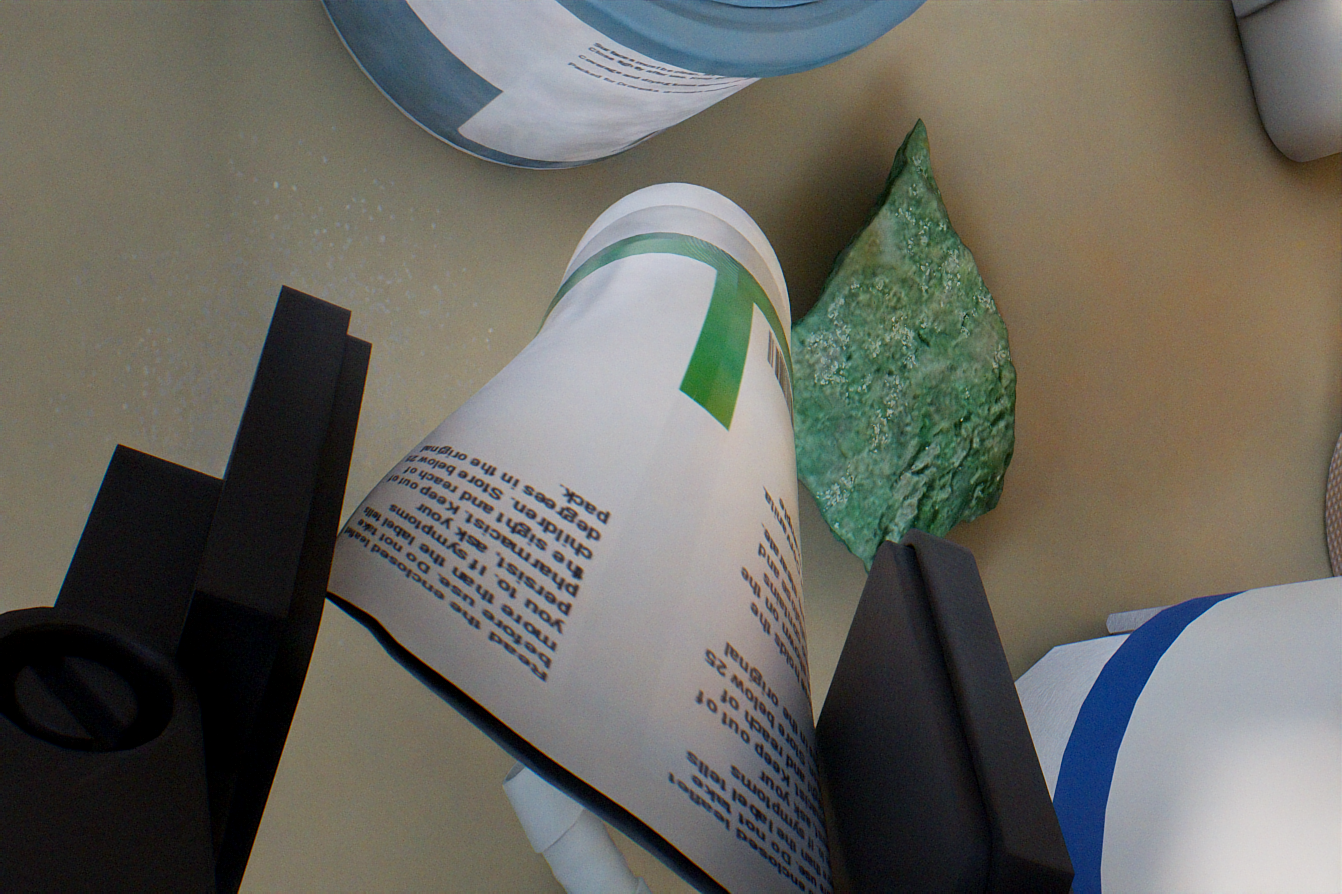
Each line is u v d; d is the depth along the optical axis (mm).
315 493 128
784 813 151
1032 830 134
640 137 471
